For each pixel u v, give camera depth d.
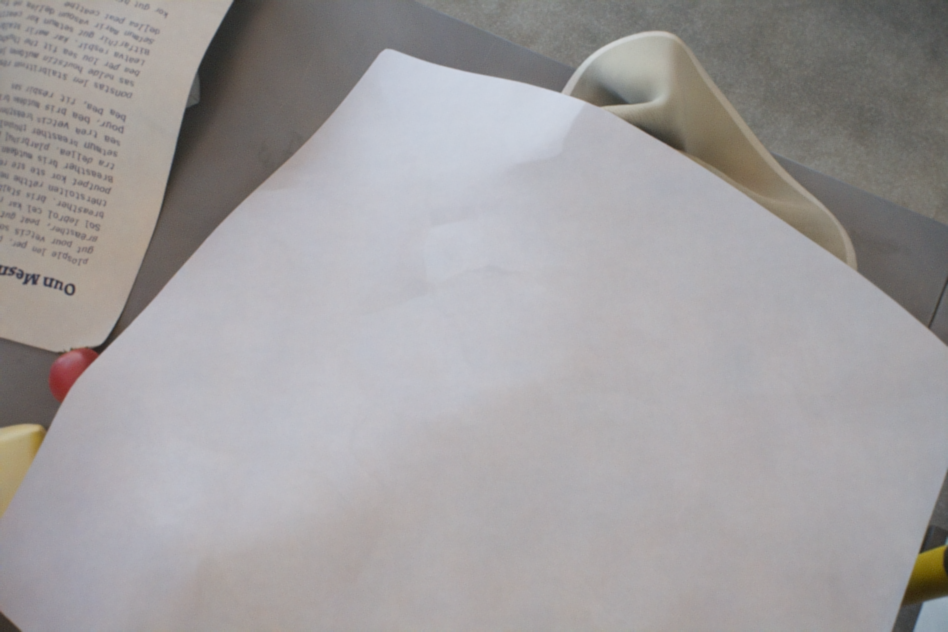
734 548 0.427
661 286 0.436
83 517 0.414
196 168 0.495
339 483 0.405
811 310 0.438
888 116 1.501
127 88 0.479
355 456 0.410
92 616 0.395
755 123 1.502
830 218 0.454
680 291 0.437
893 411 0.439
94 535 0.409
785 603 0.421
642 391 0.429
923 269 0.470
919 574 0.812
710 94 0.480
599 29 1.557
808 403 0.437
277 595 0.390
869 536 0.426
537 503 0.416
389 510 0.405
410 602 0.405
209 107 0.505
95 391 0.434
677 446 0.430
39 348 0.469
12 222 0.485
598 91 0.490
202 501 0.401
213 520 0.395
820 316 0.438
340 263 0.451
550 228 0.439
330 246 0.456
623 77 0.463
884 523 0.428
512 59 0.509
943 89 1.512
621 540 0.424
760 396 0.436
